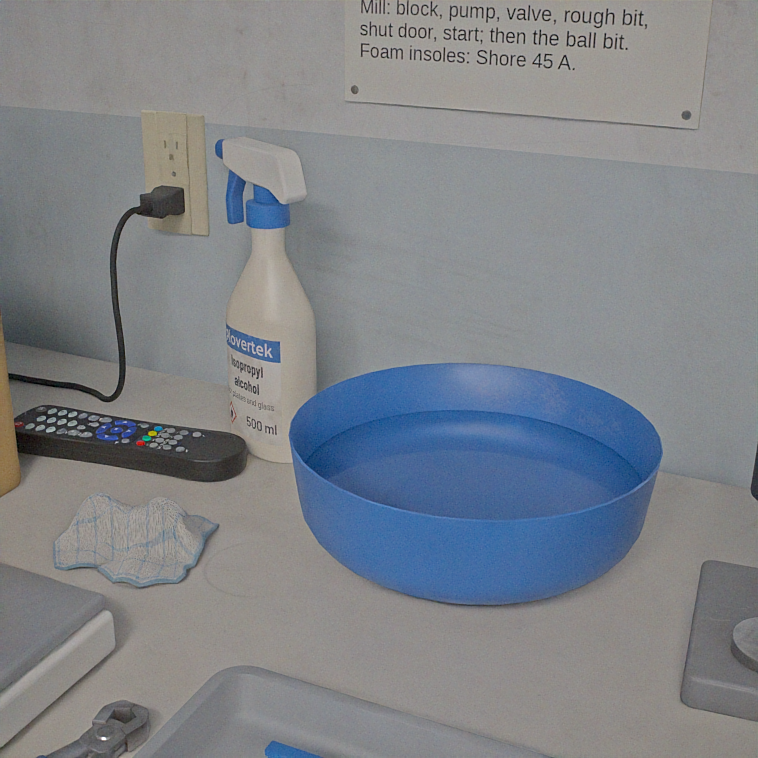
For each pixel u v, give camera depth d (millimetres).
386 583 697
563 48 847
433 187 936
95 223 1104
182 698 632
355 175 963
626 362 916
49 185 1113
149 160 1044
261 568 764
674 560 780
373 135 943
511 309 944
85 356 1171
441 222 944
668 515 842
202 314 1086
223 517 830
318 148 970
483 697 636
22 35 1064
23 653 595
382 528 672
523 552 662
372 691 640
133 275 1106
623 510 686
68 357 1140
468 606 724
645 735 606
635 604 728
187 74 1001
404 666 663
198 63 992
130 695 633
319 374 1051
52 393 1050
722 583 712
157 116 1023
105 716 595
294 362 883
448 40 883
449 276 958
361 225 978
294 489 874
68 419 940
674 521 833
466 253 944
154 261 1089
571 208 891
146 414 1007
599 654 676
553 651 678
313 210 993
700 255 859
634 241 878
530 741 601
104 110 1053
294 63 952
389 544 675
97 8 1018
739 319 863
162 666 659
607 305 906
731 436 898
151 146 1037
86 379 1084
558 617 713
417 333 991
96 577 750
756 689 610
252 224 863
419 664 665
